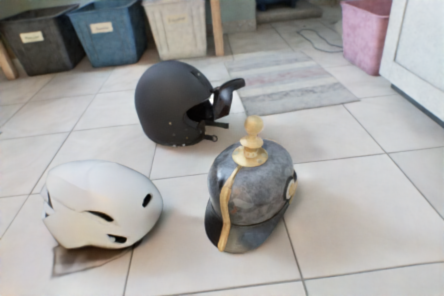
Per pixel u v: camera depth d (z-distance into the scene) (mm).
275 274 559
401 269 542
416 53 902
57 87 1485
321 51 1569
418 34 883
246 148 599
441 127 903
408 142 856
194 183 790
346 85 1202
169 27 1569
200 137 928
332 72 1325
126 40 1590
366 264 558
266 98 1159
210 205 664
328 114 1026
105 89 1401
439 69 816
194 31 1593
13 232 703
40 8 1819
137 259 613
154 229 674
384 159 803
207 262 592
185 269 584
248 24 2032
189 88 847
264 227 603
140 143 981
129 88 1386
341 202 691
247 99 1169
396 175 748
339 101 1083
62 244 625
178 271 582
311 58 1479
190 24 1570
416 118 956
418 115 970
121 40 1589
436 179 723
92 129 1089
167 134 900
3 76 1734
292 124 993
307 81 1253
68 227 592
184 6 1512
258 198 561
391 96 1093
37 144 1037
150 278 575
